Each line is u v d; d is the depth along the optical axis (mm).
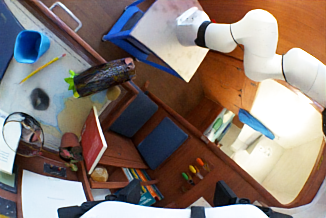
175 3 336
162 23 369
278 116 889
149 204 561
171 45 450
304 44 195
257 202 338
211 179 596
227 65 1117
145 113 987
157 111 1092
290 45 300
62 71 236
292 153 746
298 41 226
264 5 264
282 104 739
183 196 621
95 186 354
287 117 745
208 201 526
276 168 939
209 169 625
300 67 113
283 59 167
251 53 237
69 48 217
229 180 533
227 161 592
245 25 193
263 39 172
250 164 1305
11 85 139
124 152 781
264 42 176
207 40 343
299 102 502
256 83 917
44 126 263
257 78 279
